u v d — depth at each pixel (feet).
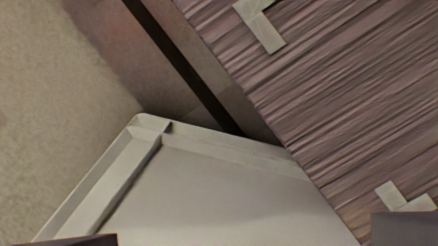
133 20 3.771
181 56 3.890
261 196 3.538
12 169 4.156
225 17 1.379
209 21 1.387
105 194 3.411
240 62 1.399
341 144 1.407
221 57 1.403
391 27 1.327
